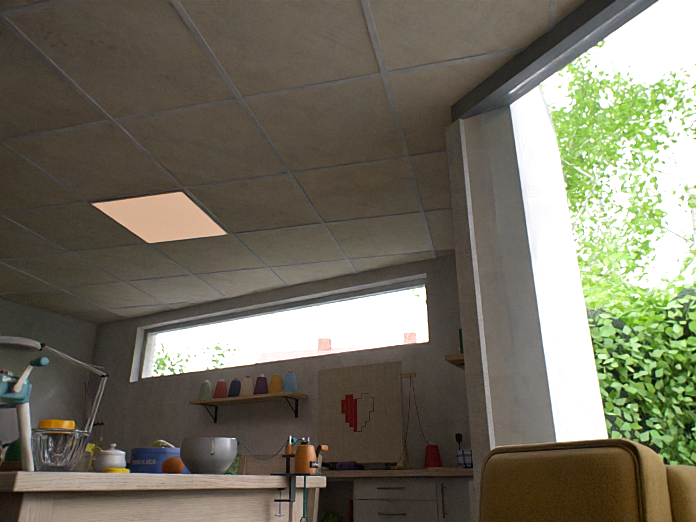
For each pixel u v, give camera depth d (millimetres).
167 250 3858
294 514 1631
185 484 1227
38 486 943
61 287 4569
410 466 3450
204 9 1899
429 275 3971
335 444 3590
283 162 2794
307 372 4212
